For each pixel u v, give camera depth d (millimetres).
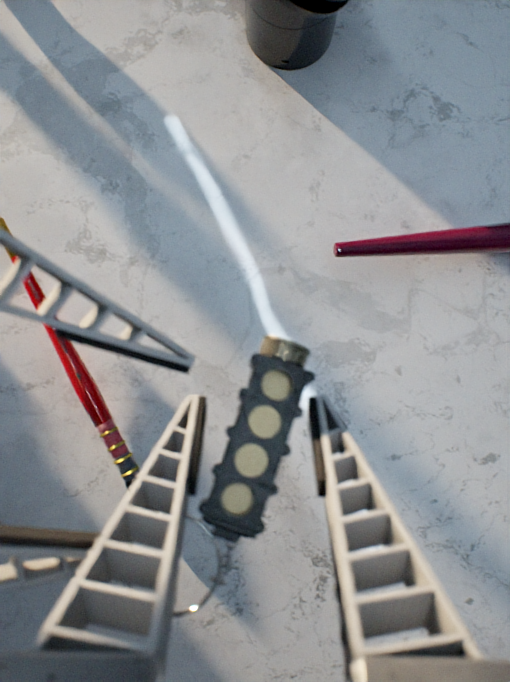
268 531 280
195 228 293
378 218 293
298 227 293
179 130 297
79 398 275
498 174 294
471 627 275
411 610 106
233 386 286
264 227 293
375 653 94
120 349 128
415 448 283
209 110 298
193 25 302
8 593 279
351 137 296
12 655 92
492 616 276
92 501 282
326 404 156
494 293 289
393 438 283
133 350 130
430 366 286
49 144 298
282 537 280
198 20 302
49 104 299
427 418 284
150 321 289
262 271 291
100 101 299
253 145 296
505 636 275
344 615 105
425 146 295
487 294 289
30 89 300
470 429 283
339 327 288
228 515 139
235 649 276
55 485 283
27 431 285
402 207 293
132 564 114
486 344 287
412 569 113
